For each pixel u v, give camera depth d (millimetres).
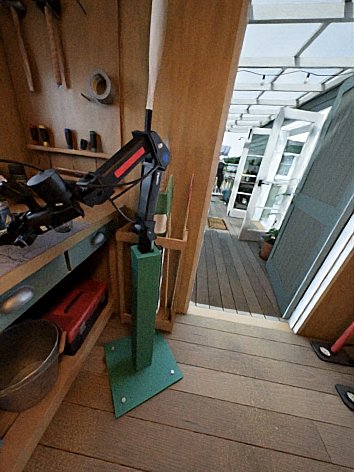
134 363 1010
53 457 704
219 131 849
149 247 670
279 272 1798
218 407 907
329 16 1139
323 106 2280
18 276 434
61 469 680
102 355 1073
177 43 732
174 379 989
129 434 785
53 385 766
